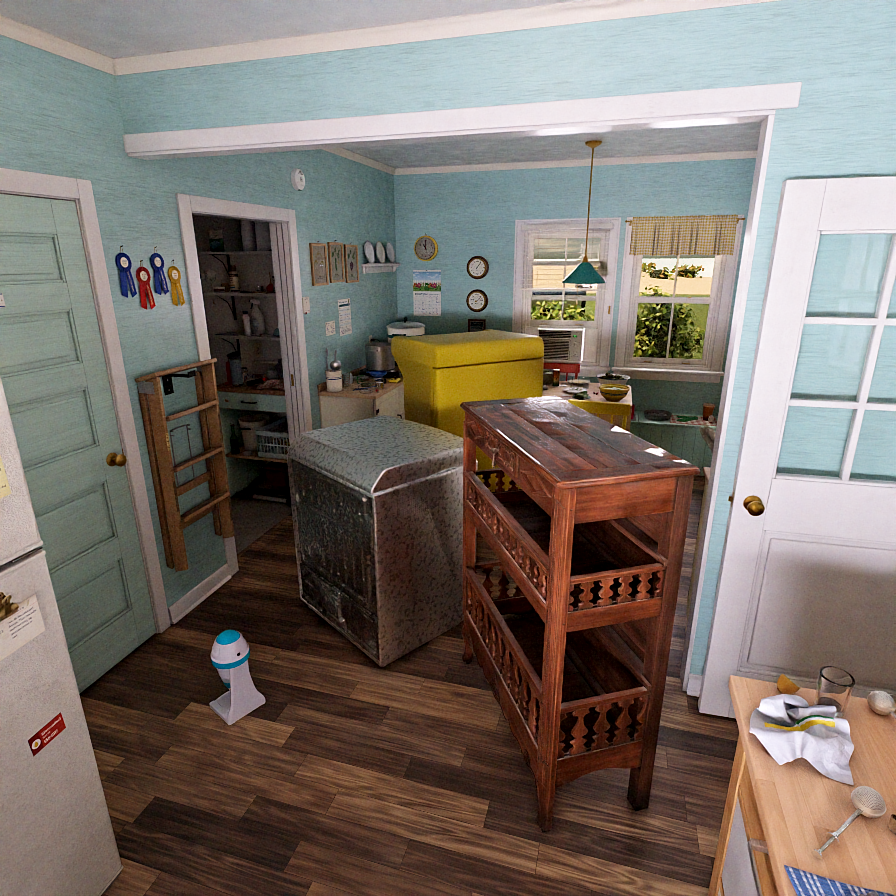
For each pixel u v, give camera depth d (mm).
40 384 2214
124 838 1889
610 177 4833
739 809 1249
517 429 1956
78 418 2392
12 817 1344
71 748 1484
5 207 2035
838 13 1710
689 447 4956
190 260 2900
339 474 2534
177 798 2029
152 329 2722
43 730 1401
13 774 1337
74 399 2368
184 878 1766
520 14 1919
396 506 2460
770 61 1788
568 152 4527
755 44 1786
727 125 3625
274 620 3025
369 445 2700
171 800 2021
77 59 2239
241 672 2358
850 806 995
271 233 3779
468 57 2021
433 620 2795
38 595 1360
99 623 2593
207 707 2440
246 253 4217
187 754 2209
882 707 1175
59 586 2366
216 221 4470
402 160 4857
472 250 5331
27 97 2074
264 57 2214
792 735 1076
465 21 1971
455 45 2021
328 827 1922
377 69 2117
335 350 4346
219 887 1740
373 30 2056
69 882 1512
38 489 2242
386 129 2156
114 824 1936
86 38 2149
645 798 1962
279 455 4372
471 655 2669
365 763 2165
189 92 2345
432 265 5478
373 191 4940
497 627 2141
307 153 3888
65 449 2357
